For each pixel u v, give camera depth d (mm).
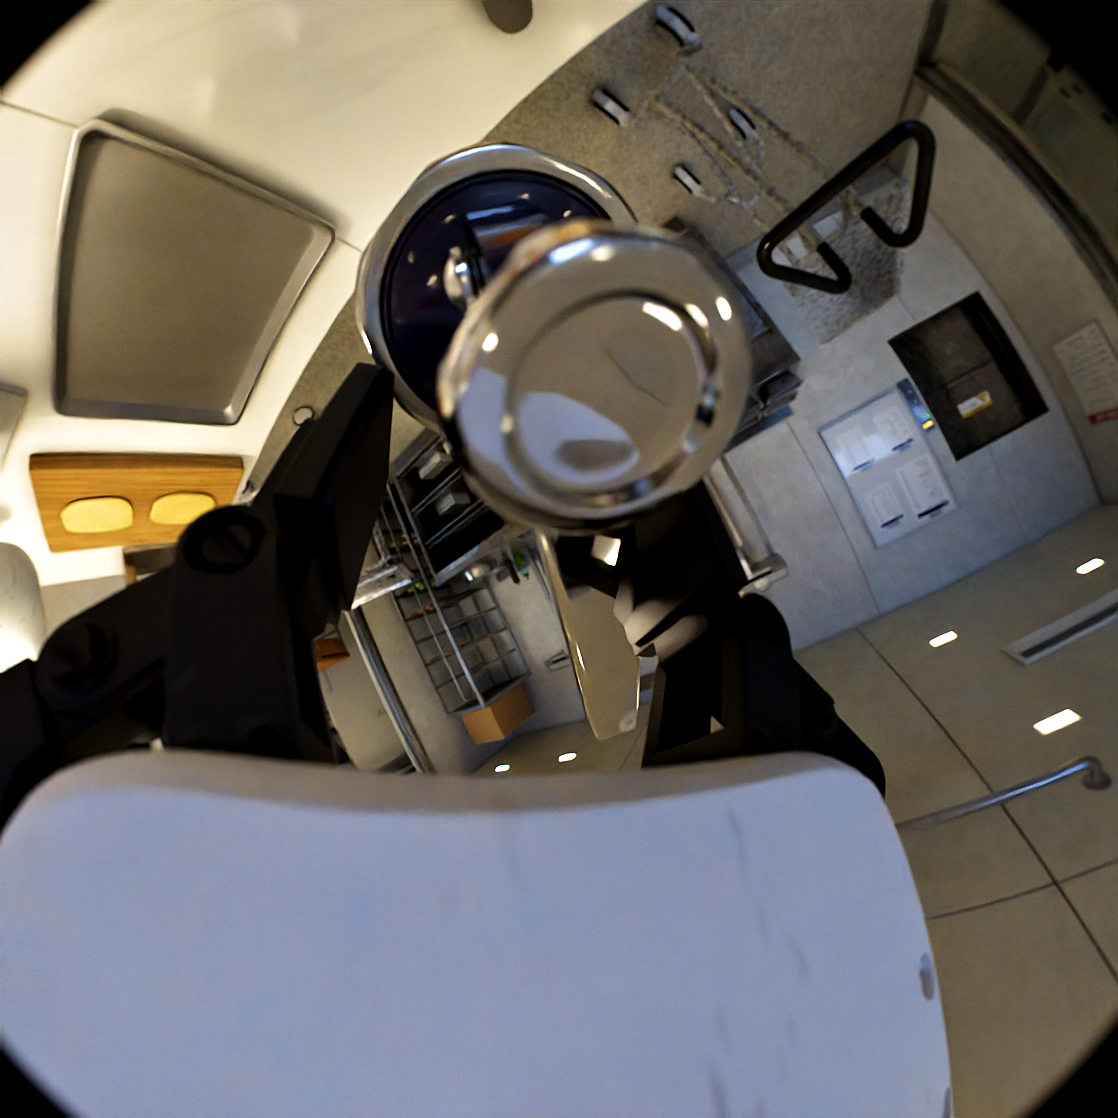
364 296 52
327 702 2988
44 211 124
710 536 65
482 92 236
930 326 1333
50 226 136
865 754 61
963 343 1261
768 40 582
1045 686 594
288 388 500
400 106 222
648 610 77
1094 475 936
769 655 55
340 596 58
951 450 1403
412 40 169
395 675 2359
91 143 110
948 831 504
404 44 170
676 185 1151
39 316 184
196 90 129
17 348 187
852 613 1700
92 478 364
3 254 121
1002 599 1027
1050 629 713
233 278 300
